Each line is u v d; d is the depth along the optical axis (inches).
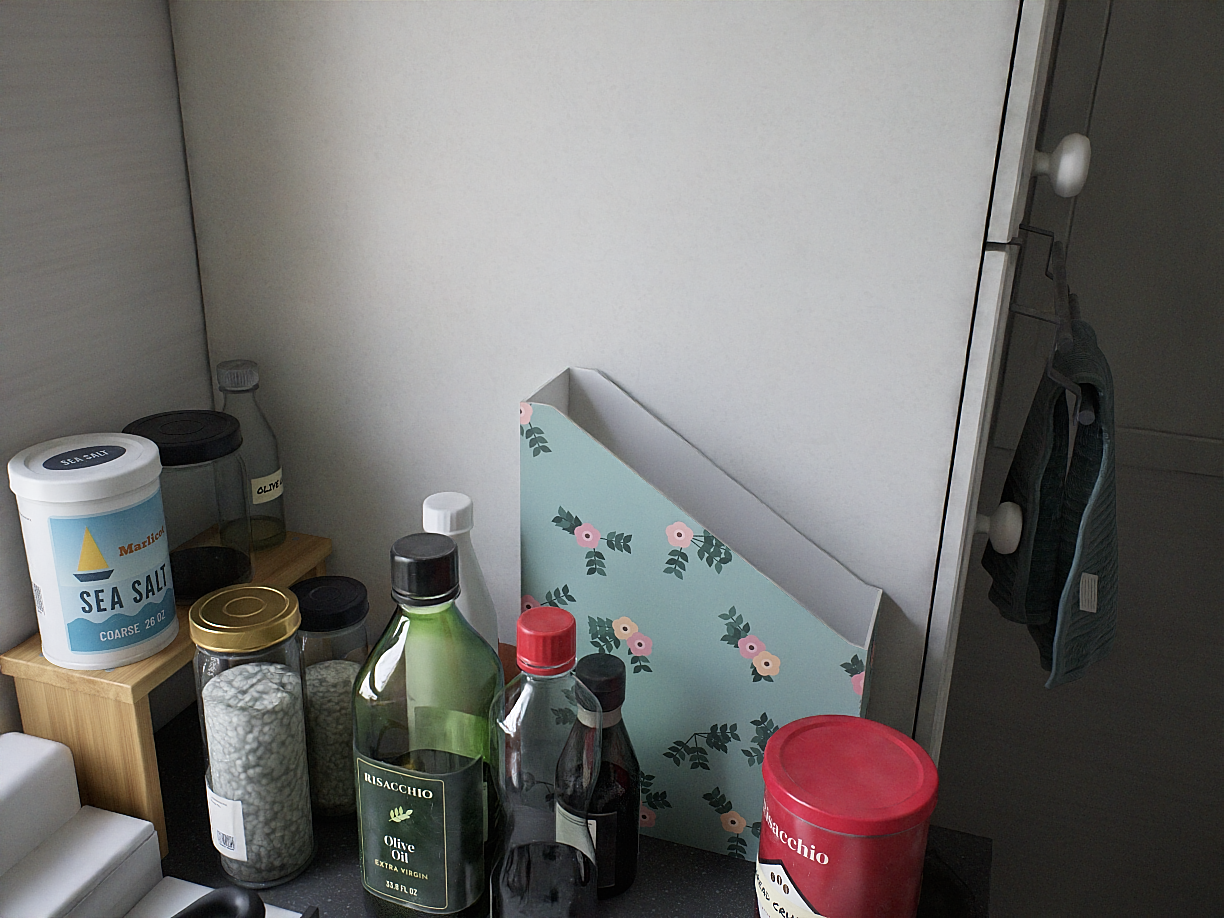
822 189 29.15
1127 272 51.85
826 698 29.93
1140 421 53.83
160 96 33.71
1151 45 48.63
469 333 33.82
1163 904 61.98
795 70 28.40
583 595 31.22
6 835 28.32
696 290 31.13
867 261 29.40
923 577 31.83
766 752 28.01
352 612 31.36
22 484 28.35
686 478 32.78
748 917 30.49
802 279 30.09
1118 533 56.03
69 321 31.60
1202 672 57.04
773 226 29.87
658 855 32.59
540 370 33.48
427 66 31.44
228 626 28.30
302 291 35.20
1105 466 31.45
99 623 29.67
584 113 30.47
